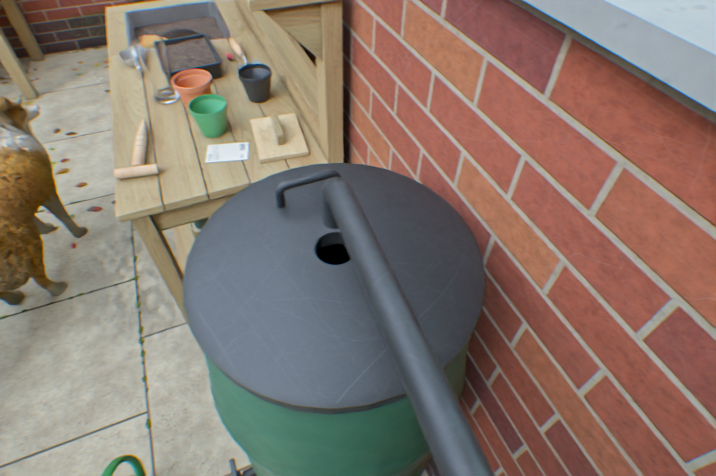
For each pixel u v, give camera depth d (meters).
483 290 0.503
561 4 0.373
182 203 1.027
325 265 0.499
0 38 2.440
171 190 1.039
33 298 1.739
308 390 0.411
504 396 0.743
